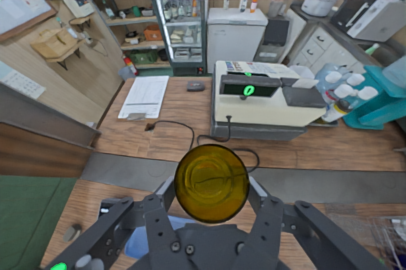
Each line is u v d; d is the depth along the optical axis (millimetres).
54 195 921
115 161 396
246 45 1426
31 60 771
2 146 197
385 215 275
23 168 230
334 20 962
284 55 1479
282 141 412
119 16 1409
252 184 97
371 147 381
